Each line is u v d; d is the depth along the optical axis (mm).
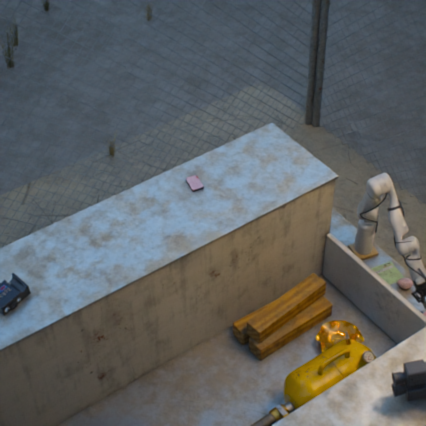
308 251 4072
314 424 2891
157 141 6102
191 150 6017
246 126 6198
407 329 3814
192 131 6174
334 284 4209
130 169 5887
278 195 3730
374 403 2944
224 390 3794
